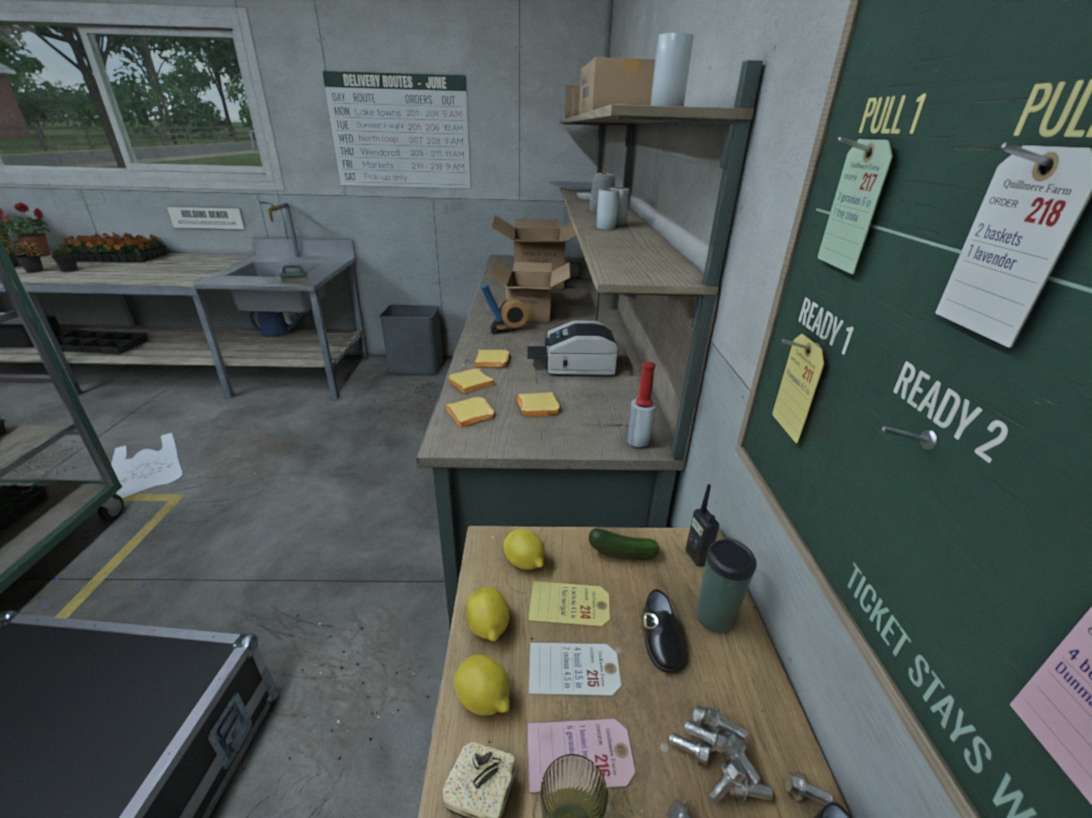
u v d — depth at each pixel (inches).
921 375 20.87
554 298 106.36
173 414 125.43
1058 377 15.44
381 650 70.79
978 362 18.23
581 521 62.14
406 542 89.13
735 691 31.79
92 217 138.72
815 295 28.87
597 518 61.93
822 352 27.41
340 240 141.84
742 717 30.39
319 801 54.91
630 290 45.72
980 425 18.10
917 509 21.00
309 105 126.31
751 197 39.83
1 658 55.82
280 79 123.53
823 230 28.17
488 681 29.18
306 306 128.75
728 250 44.41
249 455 110.97
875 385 23.69
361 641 71.94
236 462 108.59
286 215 139.11
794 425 30.07
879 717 24.41
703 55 51.95
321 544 88.20
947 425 19.53
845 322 26.05
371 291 149.97
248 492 99.98
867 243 24.42
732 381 43.07
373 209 138.63
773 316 33.42
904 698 21.54
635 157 86.94
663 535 43.87
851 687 26.56
